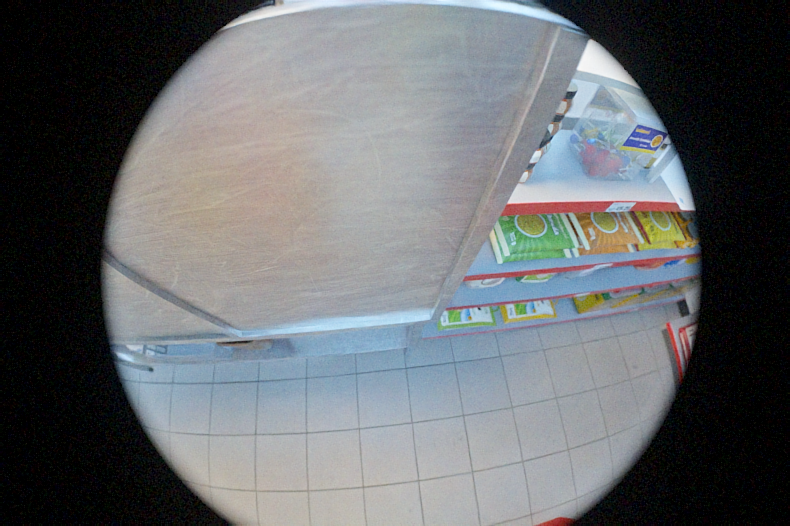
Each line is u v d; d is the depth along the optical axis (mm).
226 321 641
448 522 1212
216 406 1416
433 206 332
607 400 1488
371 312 696
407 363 1573
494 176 282
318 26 149
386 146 244
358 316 715
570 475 1305
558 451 1367
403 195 307
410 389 1510
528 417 1452
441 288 591
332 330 755
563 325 1701
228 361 1209
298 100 193
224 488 1222
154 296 434
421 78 190
